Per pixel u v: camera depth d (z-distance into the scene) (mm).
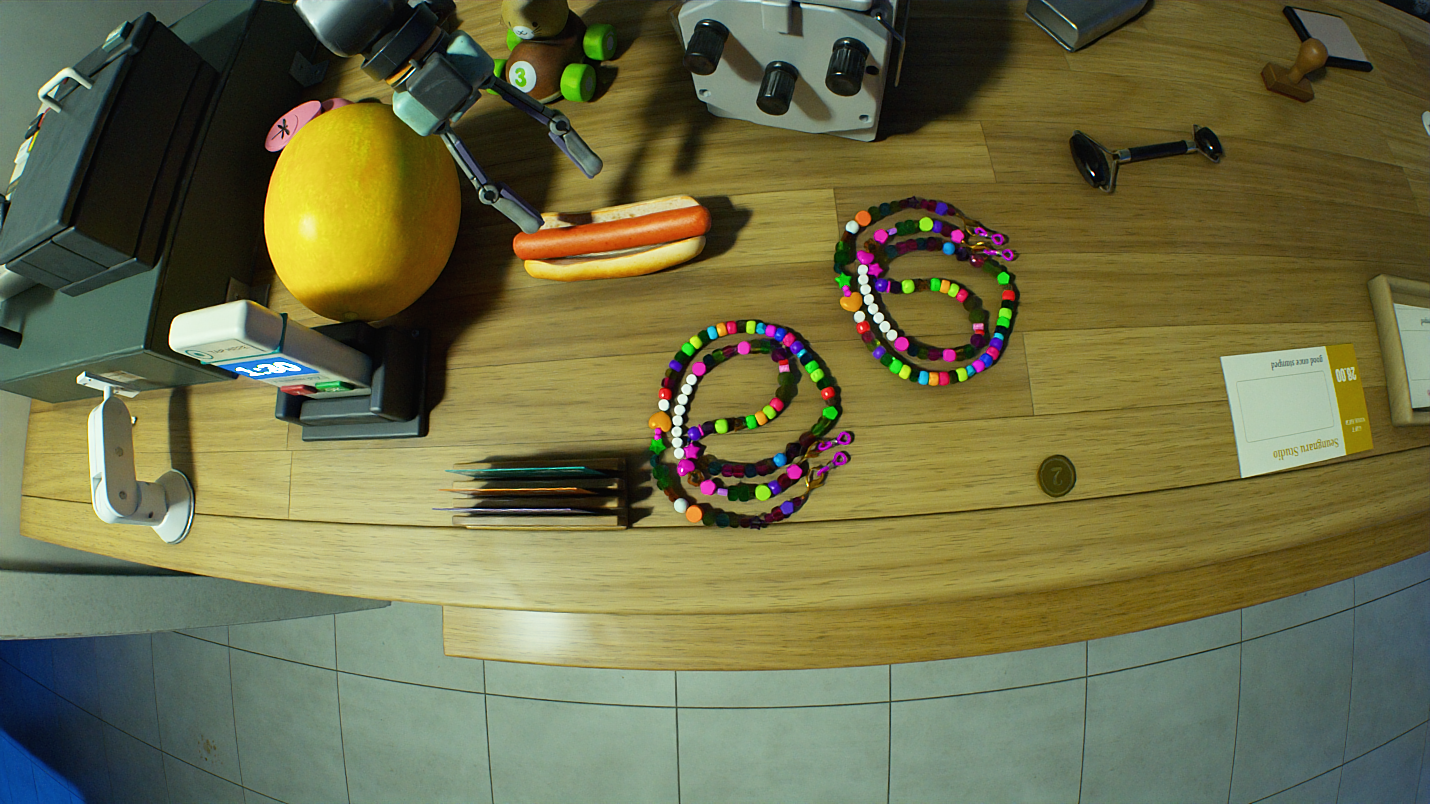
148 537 440
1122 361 347
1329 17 353
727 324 385
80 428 490
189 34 444
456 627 579
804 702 1167
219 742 1338
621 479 368
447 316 427
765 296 393
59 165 290
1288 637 982
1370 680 886
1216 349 336
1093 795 1008
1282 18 375
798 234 399
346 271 328
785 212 404
